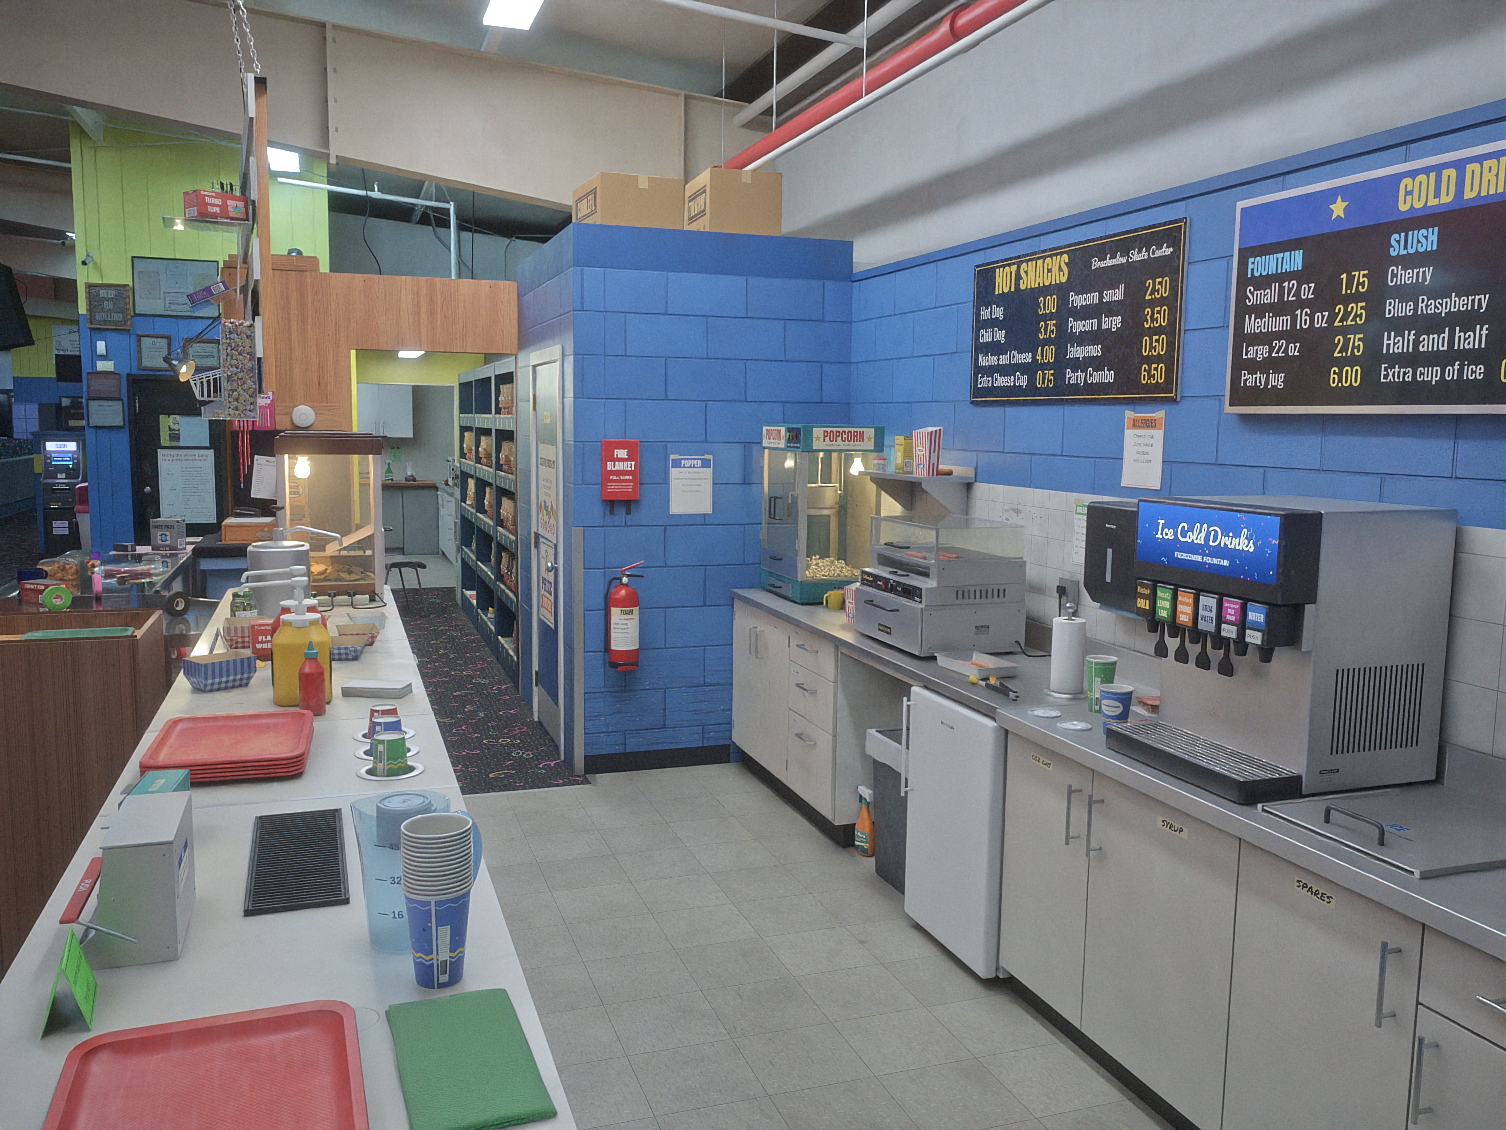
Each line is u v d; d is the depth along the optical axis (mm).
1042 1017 3564
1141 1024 3029
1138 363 3928
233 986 1572
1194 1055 2843
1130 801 3048
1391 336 2952
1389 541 2741
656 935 4091
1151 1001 2989
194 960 1645
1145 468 3925
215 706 3065
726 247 5836
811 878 4620
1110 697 3256
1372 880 2286
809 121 5691
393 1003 1533
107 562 6531
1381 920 2320
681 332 5812
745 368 5940
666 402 5828
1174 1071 2913
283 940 1711
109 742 3587
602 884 4531
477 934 1740
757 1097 3122
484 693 7619
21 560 13984
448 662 8559
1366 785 2806
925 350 5353
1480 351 2725
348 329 7005
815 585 5531
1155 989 2973
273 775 2436
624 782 5802
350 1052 1376
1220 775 2753
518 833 5072
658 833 5096
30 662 3493
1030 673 4096
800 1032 3457
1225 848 2725
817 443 5445
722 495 5978
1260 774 2861
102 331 10993
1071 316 4274
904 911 4321
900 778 4420
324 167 11445
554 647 6360
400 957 1663
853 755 4919
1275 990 2590
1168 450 3819
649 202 5809
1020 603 4398
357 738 2768
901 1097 3132
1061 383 4344
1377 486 3059
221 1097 1311
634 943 4027
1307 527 2658
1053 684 3771
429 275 13741
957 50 4187
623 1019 3517
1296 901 2526
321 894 1850
